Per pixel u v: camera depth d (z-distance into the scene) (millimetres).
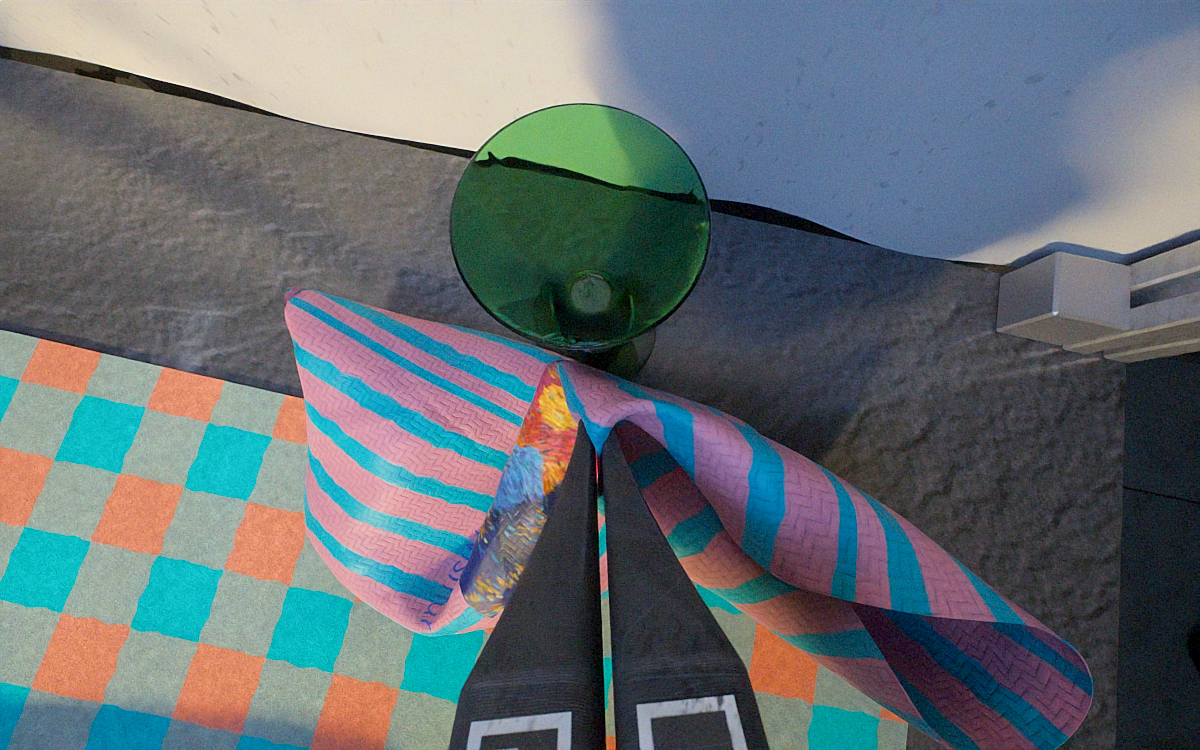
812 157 218
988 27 143
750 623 225
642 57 176
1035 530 240
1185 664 1091
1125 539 1134
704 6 153
